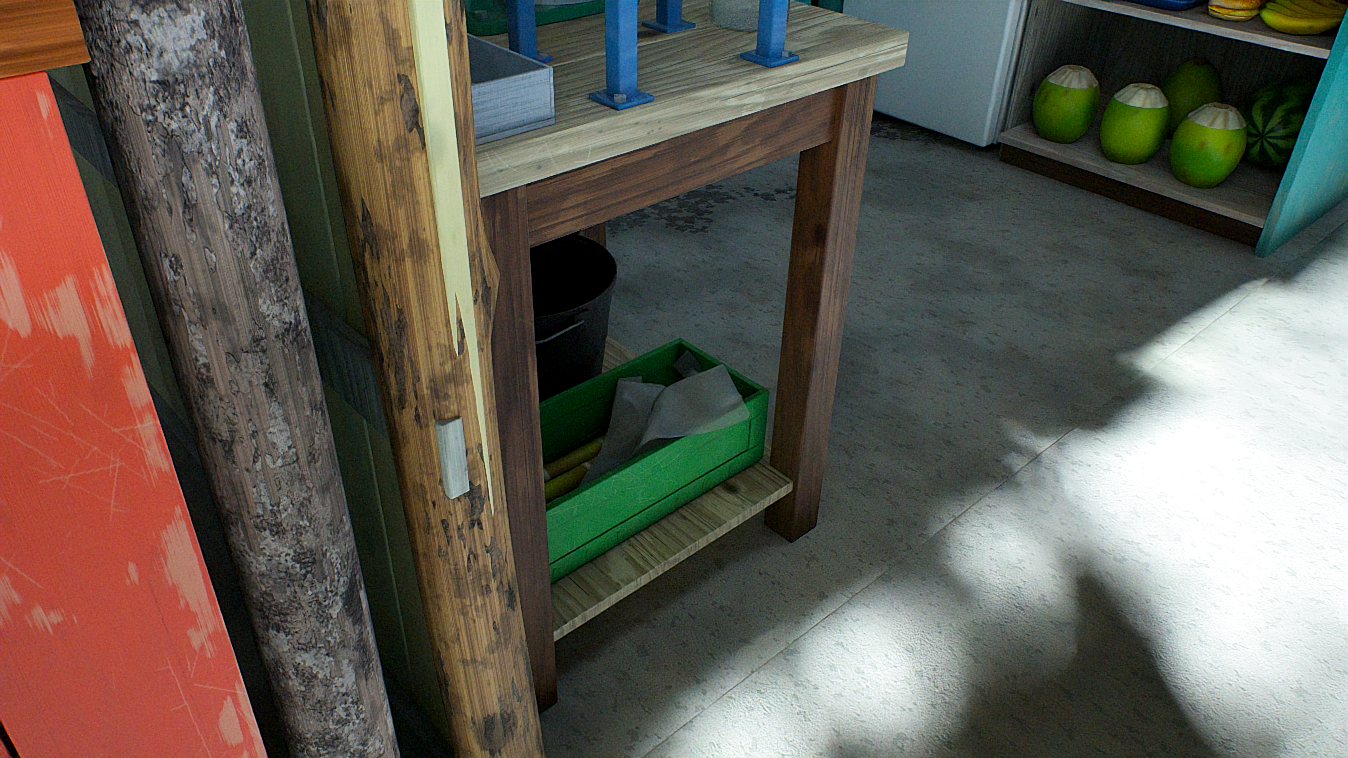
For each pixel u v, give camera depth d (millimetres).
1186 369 1967
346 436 1078
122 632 642
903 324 2085
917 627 1408
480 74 939
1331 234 2483
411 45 667
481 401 837
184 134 545
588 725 1262
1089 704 1305
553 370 1451
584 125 887
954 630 1405
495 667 997
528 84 846
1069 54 2847
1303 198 2374
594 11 1179
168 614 660
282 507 693
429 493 865
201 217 571
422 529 896
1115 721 1284
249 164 576
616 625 1399
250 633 1377
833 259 1282
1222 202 2410
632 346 1996
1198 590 1477
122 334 561
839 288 1321
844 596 1451
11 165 489
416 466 854
